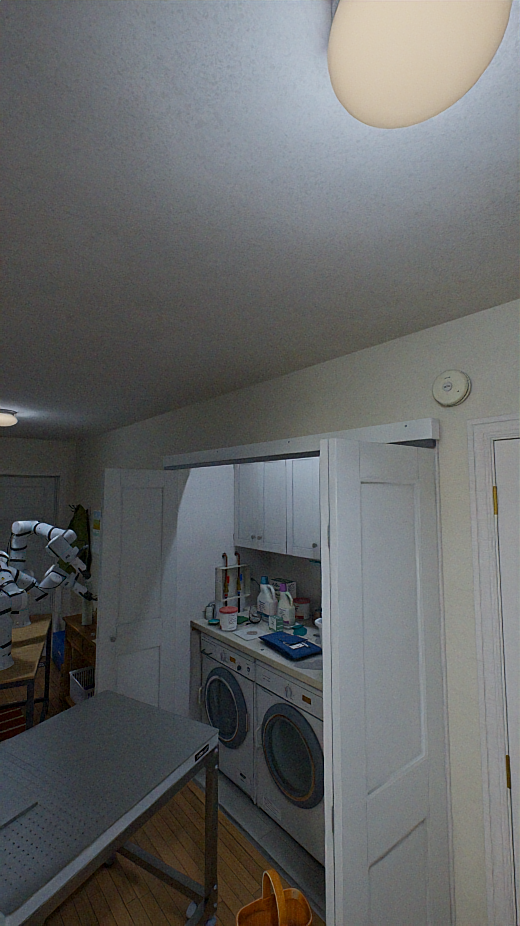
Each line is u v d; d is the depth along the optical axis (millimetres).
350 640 1078
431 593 1321
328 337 1539
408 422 1414
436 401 1415
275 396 2072
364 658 1110
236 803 2374
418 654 1274
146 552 2602
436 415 1412
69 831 1249
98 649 2395
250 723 2410
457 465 1348
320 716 1990
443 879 1257
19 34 517
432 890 1220
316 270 1072
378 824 1096
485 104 612
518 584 1194
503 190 788
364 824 1064
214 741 1748
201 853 2047
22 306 1276
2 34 517
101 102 608
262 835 2153
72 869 1159
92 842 1214
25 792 1412
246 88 587
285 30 514
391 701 1179
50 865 1136
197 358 1778
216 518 3094
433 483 1372
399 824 1149
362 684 1094
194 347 1642
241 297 1220
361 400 1660
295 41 526
